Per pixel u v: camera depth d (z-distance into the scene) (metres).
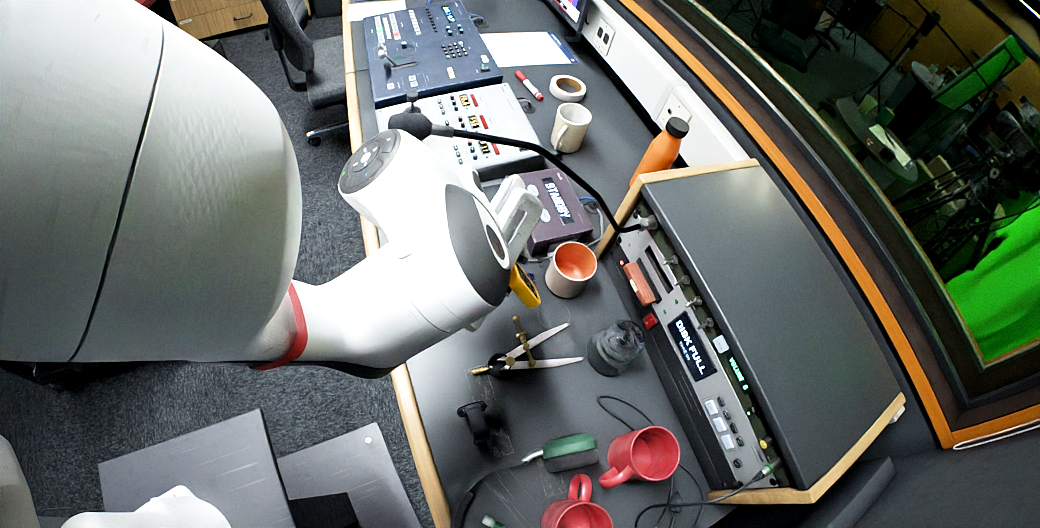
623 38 0.963
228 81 0.087
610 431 0.605
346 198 0.287
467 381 0.608
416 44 1.004
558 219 0.750
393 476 1.092
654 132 1.055
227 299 0.093
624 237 0.682
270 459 0.446
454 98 0.890
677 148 0.766
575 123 0.928
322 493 1.011
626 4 0.980
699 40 0.868
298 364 0.240
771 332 0.478
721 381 0.515
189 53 0.073
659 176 0.591
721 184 0.615
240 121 0.088
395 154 0.281
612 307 0.729
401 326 0.282
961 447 0.393
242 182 0.087
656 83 0.900
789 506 0.629
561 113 0.897
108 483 0.343
